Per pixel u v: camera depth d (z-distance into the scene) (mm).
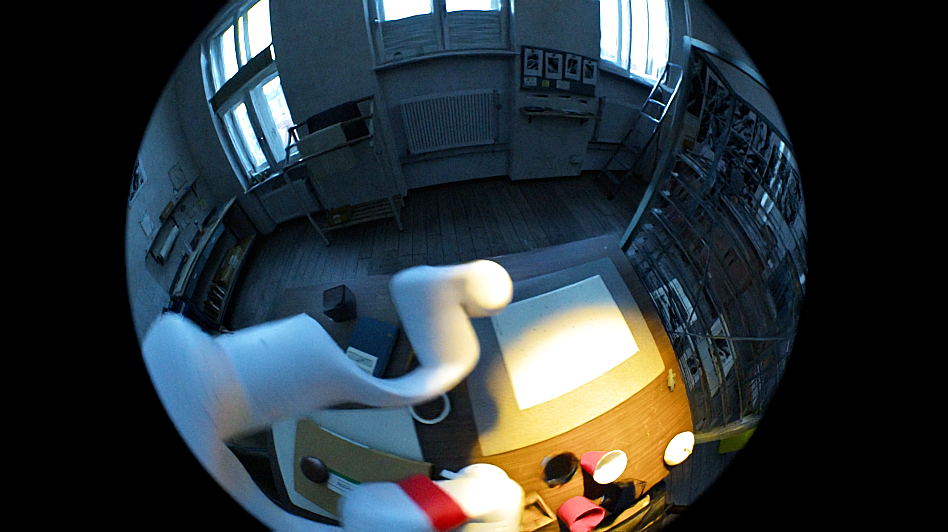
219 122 947
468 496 104
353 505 58
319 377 111
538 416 367
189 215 995
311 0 509
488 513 82
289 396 89
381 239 2063
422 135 1941
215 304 1162
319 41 915
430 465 290
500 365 462
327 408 381
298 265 1913
